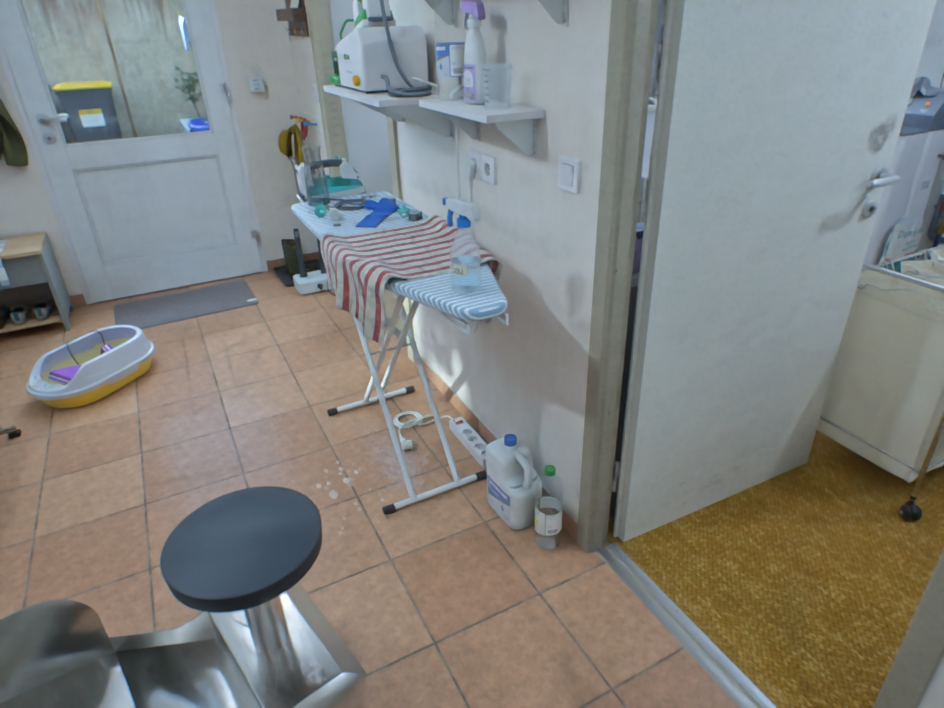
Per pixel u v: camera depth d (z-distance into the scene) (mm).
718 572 1837
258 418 2615
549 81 1520
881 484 2157
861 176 1725
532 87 1590
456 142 1977
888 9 1508
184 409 2690
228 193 3843
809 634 1648
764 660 1583
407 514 2087
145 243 3749
